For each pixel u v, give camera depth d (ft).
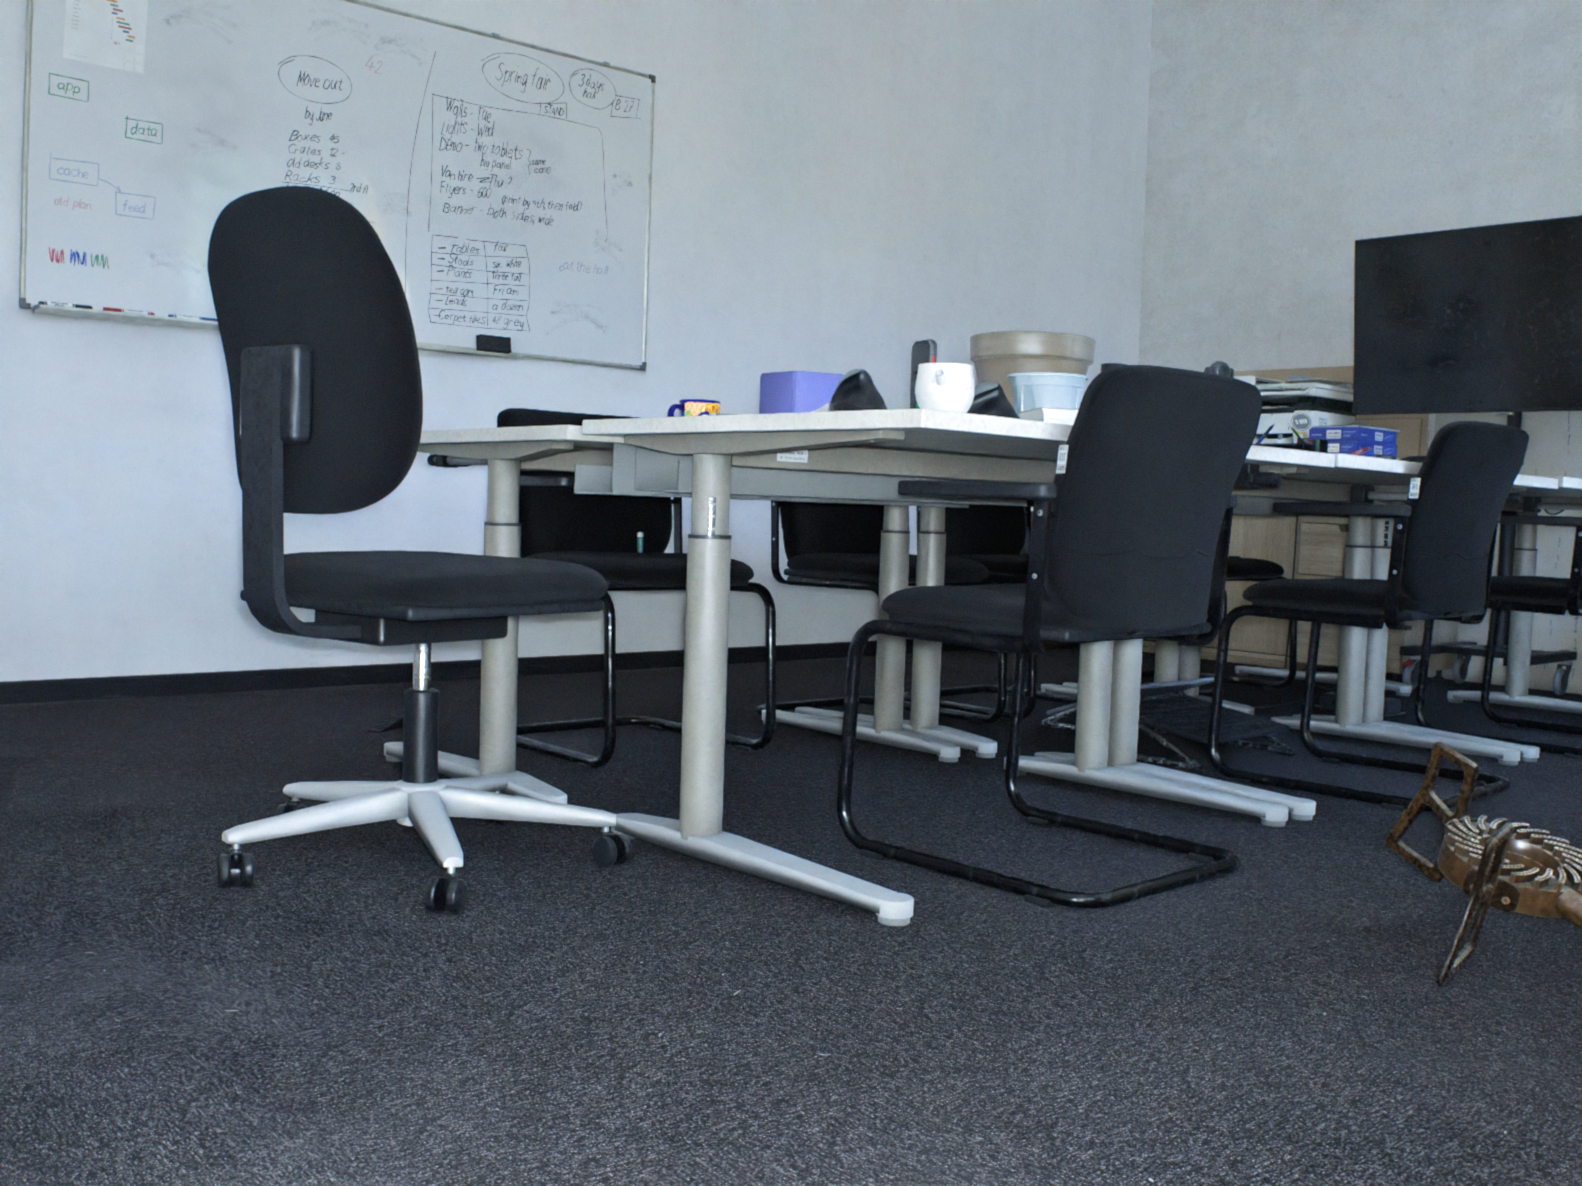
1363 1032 5.475
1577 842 8.943
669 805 9.255
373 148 14.090
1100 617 7.250
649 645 16.781
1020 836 8.705
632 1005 5.548
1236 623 19.349
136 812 8.445
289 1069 4.781
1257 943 6.619
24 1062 4.711
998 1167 4.256
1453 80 18.605
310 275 6.504
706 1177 4.132
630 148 16.047
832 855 8.077
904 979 5.971
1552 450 17.674
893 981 5.941
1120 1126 4.571
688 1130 4.446
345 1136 4.297
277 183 13.495
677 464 8.751
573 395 15.874
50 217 12.216
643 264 16.273
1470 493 9.880
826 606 18.553
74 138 12.291
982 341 9.273
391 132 14.200
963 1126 4.540
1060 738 12.585
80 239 12.391
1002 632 7.487
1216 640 19.588
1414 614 9.850
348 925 6.420
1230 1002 5.793
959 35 19.423
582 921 6.636
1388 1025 5.558
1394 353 17.946
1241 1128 4.574
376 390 6.529
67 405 12.486
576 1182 4.071
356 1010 5.363
